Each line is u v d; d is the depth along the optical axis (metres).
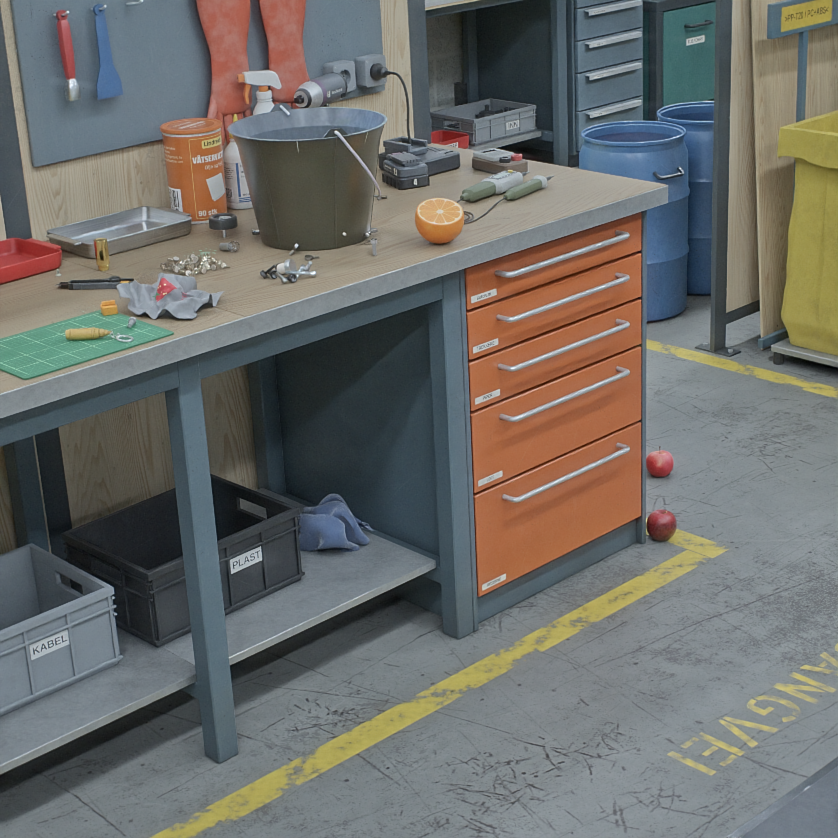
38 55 3.427
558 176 3.872
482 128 7.500
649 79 8.019
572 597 3.860
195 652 3.223
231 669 3.626
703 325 5.623
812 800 1.441
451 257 3.325
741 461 4.544
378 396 3.735
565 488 3.831
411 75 4.171
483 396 3.561
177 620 3.384
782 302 5.393
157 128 3.670
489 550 3.696
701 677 3.502
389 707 3.450
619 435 3.925
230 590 3.464
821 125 5.091
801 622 3.700
